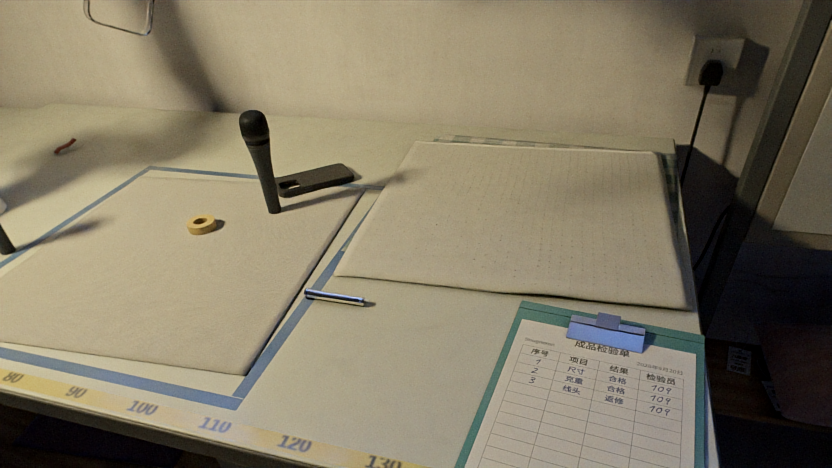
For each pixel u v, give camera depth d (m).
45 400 0.645
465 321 0.712
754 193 1.066
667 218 0.868
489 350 0.668
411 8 1.154
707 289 1.227
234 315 0.746
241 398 0.627
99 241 0.924
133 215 0.991
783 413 1.097
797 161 1.008
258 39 1.296
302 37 1.262
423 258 0.815
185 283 0.812
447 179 1.018
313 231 0.910
